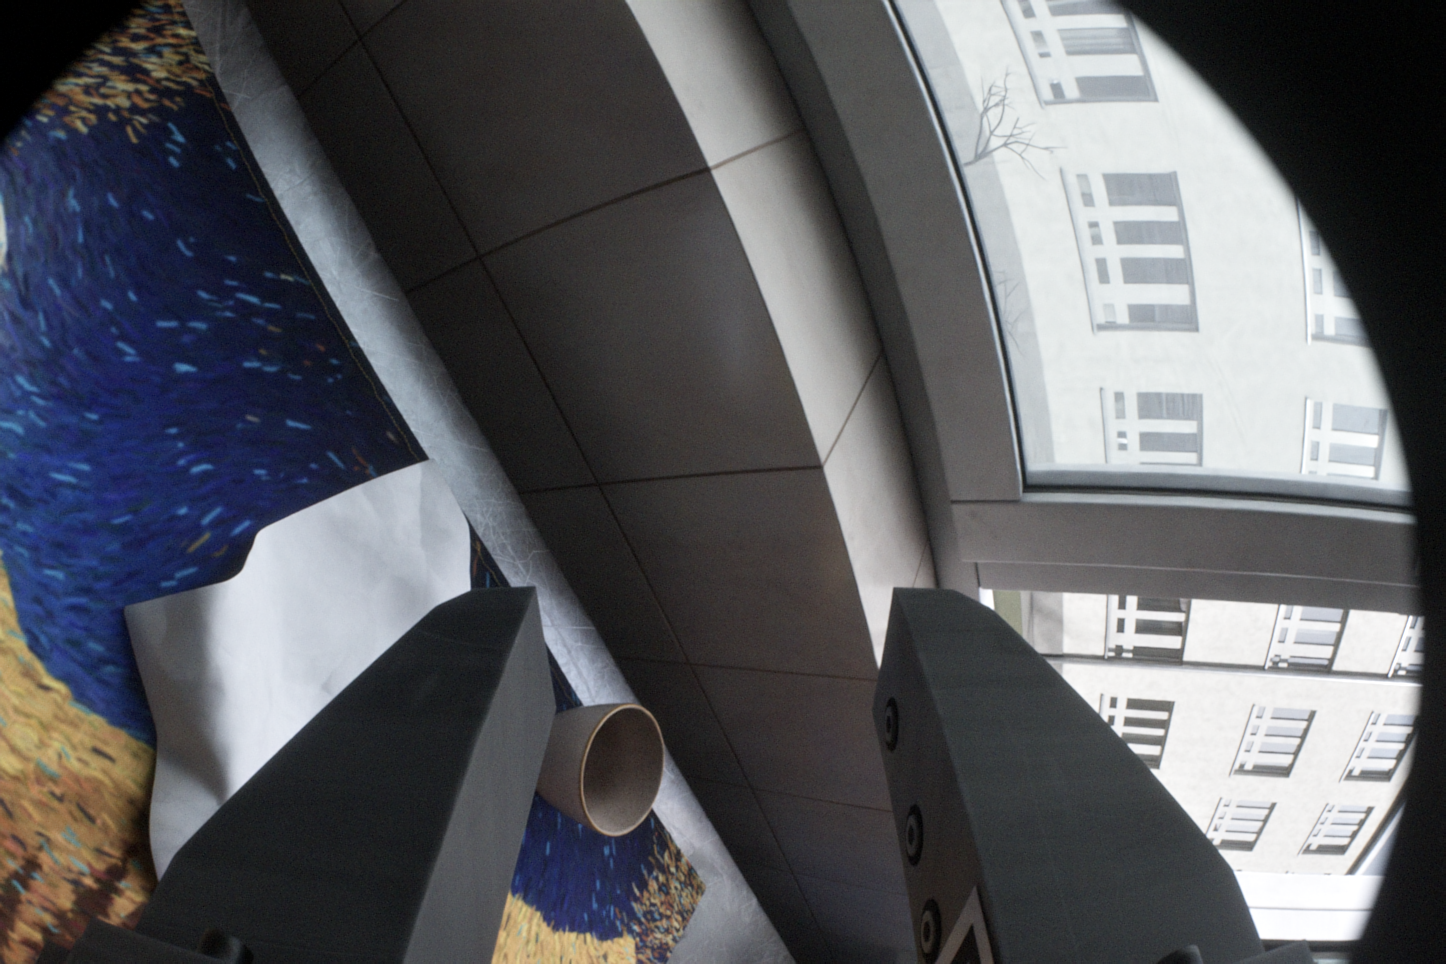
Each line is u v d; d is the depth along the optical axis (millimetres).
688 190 362
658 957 644
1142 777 67
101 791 264
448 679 93
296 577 351
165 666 271
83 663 258
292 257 325
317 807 75
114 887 265
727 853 738
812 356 452
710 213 368
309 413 350
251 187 294
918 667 89
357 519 374
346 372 365
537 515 658
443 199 440
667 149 346
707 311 421
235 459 317
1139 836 61
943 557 702
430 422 417
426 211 454
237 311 305
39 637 239
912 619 97
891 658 105
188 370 289
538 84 341
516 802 98
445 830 71
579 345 490
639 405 506
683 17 320
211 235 283
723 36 357
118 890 267
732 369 445
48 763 241
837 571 527
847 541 506
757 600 595
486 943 82
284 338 331
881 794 708
